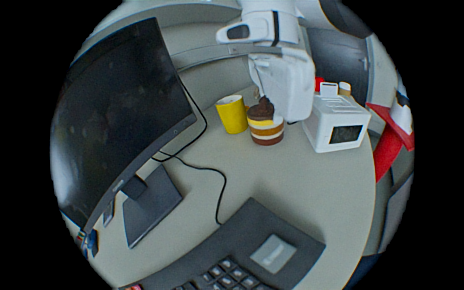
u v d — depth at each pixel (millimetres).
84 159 76
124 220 166
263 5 51
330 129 150
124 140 148
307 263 63
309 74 76
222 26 438
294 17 57
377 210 252
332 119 138
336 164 158
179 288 54
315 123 179
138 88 139
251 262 86
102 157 113
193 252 104
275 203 156
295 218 127
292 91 99
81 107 52
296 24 67
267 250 91
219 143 320
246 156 252
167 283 58
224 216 164
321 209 118
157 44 122
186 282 66
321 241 83
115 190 141
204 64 505
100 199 106
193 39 388
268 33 84
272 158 226
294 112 116
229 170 236
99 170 108
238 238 113
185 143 383
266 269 75
